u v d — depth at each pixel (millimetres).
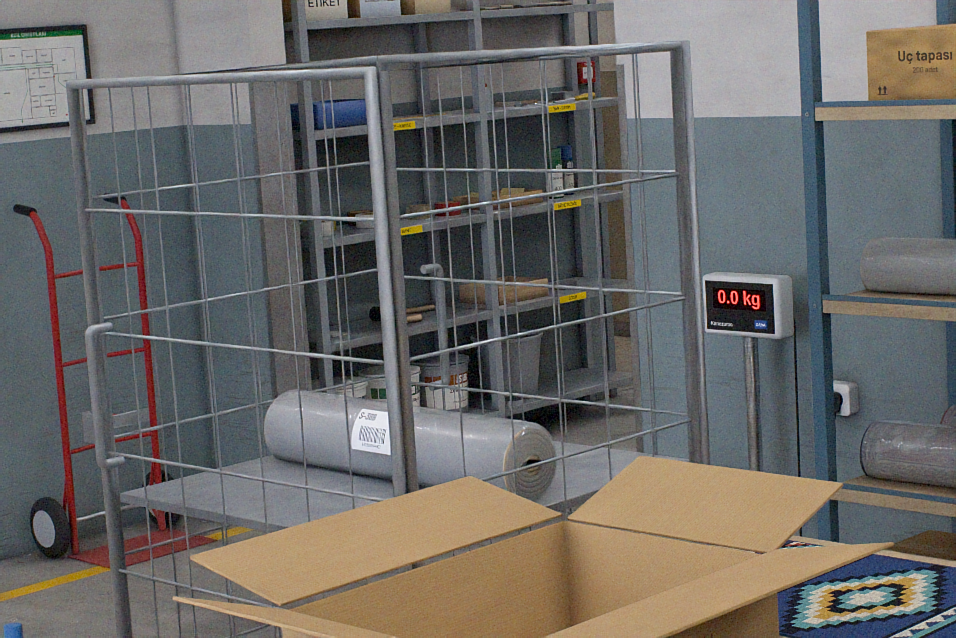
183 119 7093
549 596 2634
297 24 7006
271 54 6847
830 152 5219
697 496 2593
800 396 5402
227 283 7057
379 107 2777
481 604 2545
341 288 7666
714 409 5615
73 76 6754
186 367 7170
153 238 7036
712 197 5509
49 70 6687
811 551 2339
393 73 7790
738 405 5553
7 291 6635
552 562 2635
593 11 8563
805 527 5455
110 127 6883
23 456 6715
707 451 3334
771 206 5375
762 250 5418
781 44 5275
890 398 5202
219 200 7019
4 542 6683
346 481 3344
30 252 6688
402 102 7832
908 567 3035
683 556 2510
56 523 6578
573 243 8578
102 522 6955
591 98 3395
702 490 2603
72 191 6790
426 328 7521
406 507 2629
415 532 2550
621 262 10361
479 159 7693
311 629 2058
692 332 3285
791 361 5405
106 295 6911
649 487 2653
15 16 6595
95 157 6847
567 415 8469
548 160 8144
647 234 5690
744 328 5284
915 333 5121
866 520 5312
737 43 5373
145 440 7063
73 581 6351
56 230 6754
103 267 6673
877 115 4395
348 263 7683
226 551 2448
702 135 5501
